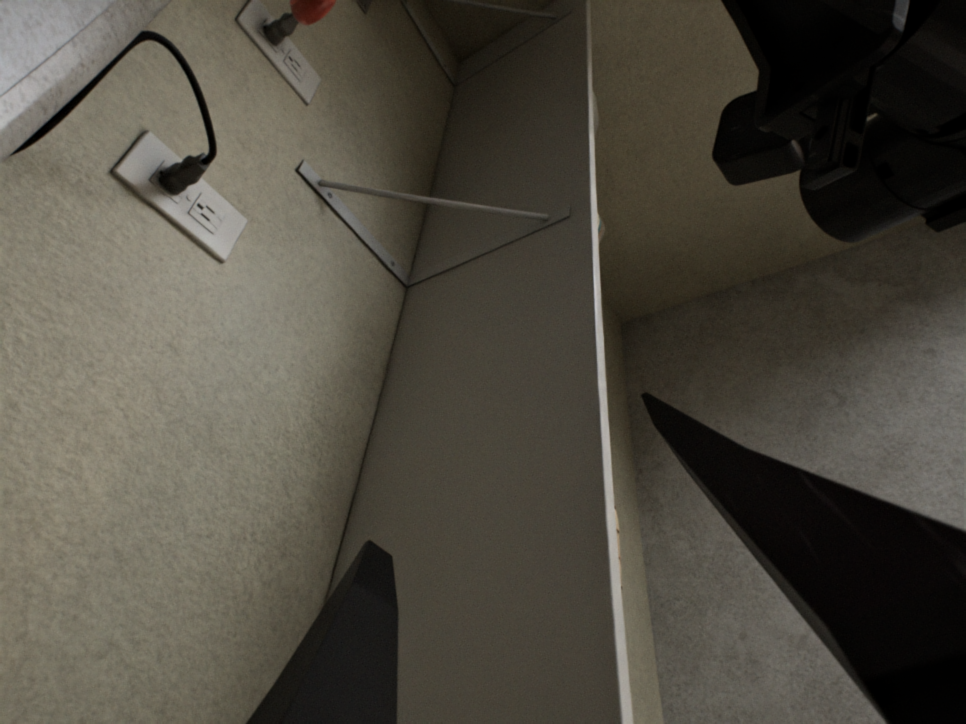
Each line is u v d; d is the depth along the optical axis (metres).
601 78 1.395
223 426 0.573
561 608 0.475
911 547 0.079
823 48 0.283
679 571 1.401
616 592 0.467
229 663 0.519
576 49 1.087
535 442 0.588
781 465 0.102
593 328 0.641
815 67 0.282
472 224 0.920
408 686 0.508
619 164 1.545
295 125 0.806
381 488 0.668
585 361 0.618
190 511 0.525
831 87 0.273
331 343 0.732
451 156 1.113
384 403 0.762
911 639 0.072
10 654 0.410
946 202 0.360
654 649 1.335
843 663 0.100
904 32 0.285
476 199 0.962
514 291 0.758
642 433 1.667
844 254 1.687
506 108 1.105
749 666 1.234
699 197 1.601
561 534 0.512
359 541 0.637
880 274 1.597
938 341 1.425
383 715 0.146
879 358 1.465
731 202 1.606
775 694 1.190
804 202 0.388
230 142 0.696
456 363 0.732
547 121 0.988
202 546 0.525
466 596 0.527
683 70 1.373
